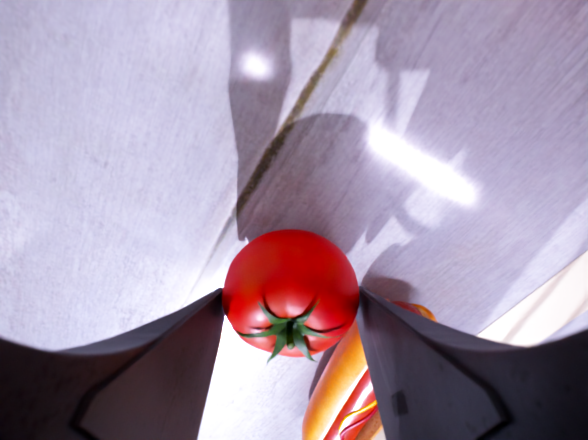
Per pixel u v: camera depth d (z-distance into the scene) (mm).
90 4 101
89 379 51
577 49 107
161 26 104
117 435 58
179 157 129
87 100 117
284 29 105
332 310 112
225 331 186
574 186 134
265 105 117
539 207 140
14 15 103
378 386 110
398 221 144
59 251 155
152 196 138
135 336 76
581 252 153
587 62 109
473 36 105
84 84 114
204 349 110
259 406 230
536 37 105
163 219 145
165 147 126
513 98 115
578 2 100
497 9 101
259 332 117
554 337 186
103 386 54
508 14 102
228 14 102
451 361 63
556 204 139
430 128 122
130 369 62
